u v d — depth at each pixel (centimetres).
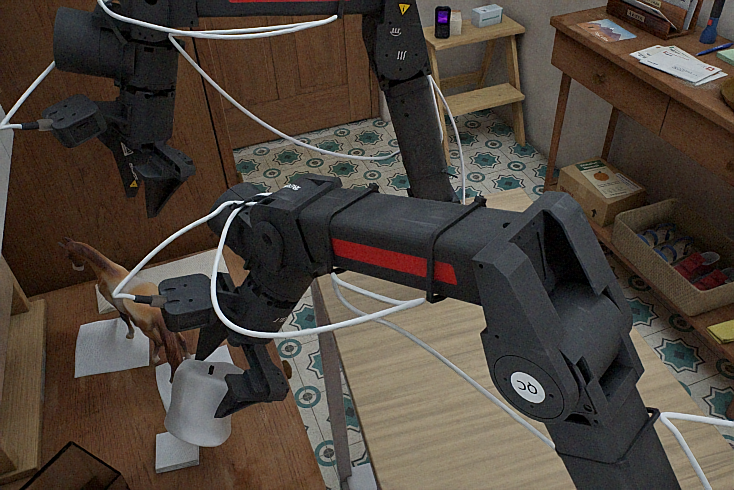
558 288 40.6
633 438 39.6
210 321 57.2
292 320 207.1
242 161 282.9
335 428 133.3
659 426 71.3
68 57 60.5
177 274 98.9
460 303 87.3
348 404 181.0
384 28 63.2
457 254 38.2
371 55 67.3
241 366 84.6
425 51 65.6
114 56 61.3
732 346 167.3
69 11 60.5
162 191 71.3
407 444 70.9
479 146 284.1
